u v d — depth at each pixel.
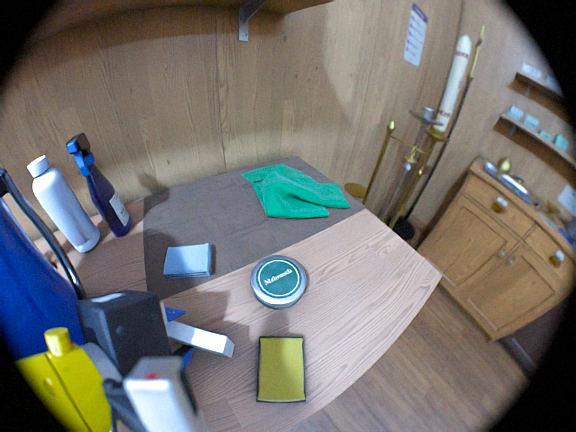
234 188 0.486
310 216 0.403
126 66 0.255
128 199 0.428
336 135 0.714
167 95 0.344
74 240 0.255
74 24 0.128
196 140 0.451
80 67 0.195
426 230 1.533
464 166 1.071
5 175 0.064
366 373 0.736
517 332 0.522
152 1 0.177
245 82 0.422
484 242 0.746
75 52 0.170
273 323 0.244
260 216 0.412
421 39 0.588
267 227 0.388
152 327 0.127
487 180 0.660
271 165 0.591
